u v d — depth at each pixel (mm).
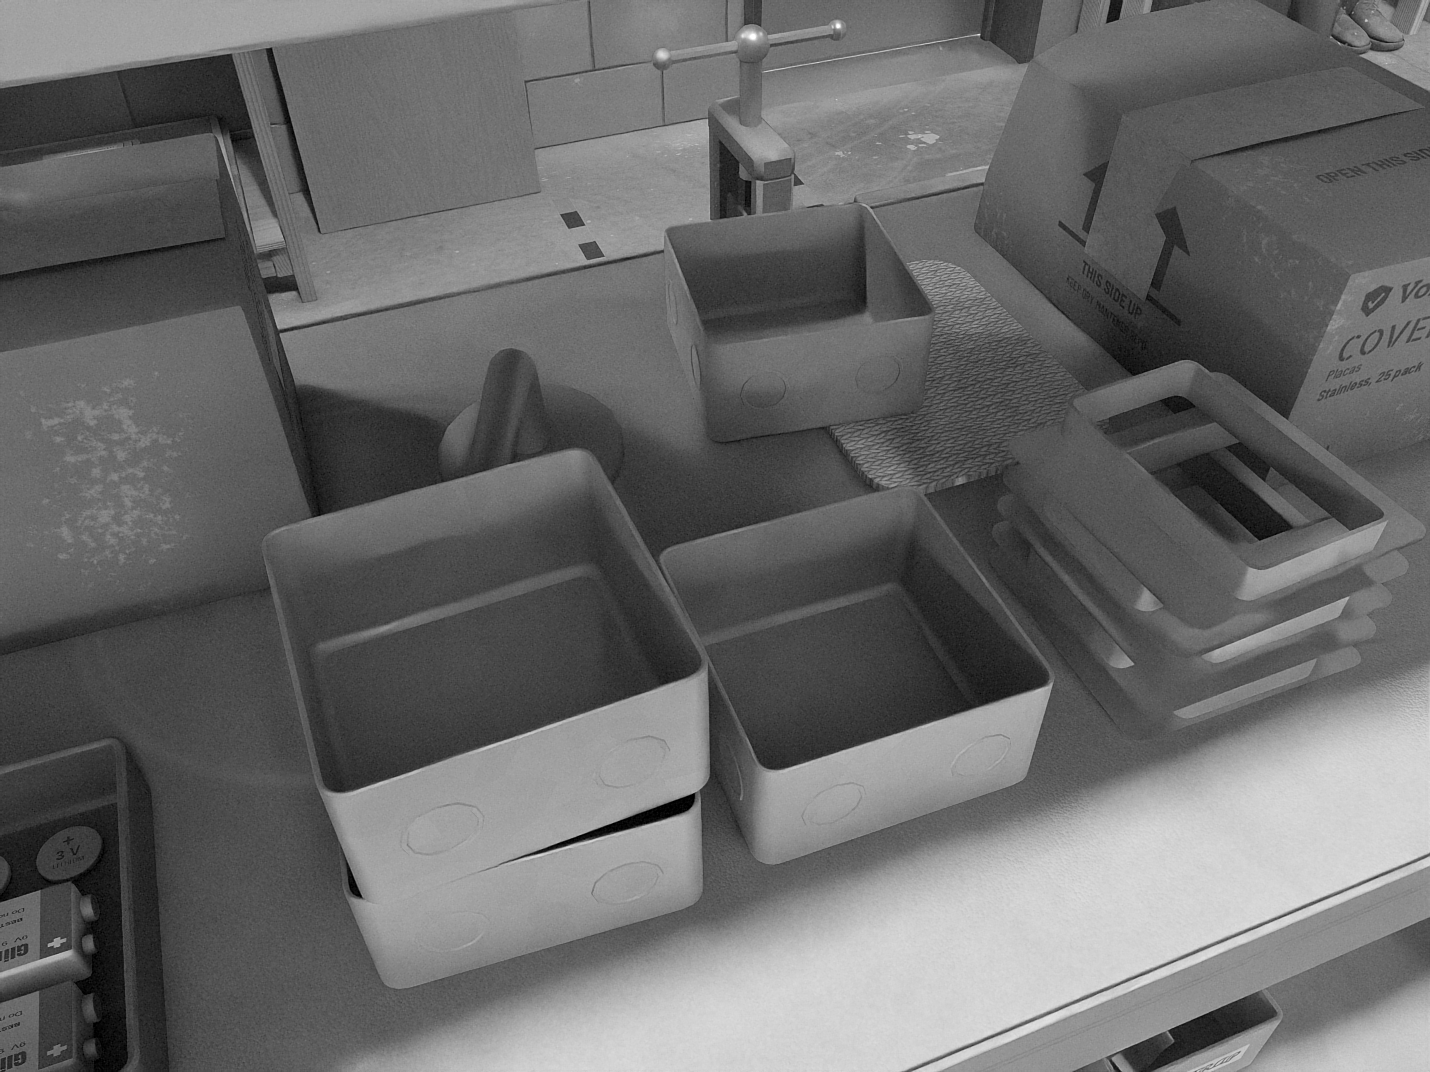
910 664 456
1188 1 3710
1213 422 462
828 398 539
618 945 377
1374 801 413
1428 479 530
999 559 495
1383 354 493
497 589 408
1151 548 411
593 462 379
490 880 340
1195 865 396
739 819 401
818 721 437
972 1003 363
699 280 601
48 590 452
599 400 576
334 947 378
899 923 382
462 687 381
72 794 408
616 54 3461
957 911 385
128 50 102
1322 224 476
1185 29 614
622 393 580
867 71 3922
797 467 540
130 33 101
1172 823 407
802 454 546
